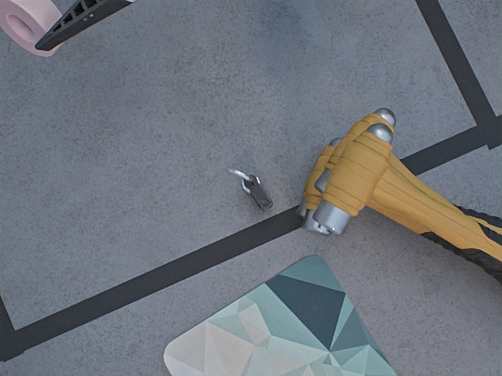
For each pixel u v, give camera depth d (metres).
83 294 0.599
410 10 0.631
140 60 0.627
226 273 0.600
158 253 0.603
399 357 0.589
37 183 0.613
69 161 0.615
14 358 0.592
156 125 0.619
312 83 0.623
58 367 0.591
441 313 0.594
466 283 0.597
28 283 0.601
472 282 0.597
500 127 0.615
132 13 0.633
